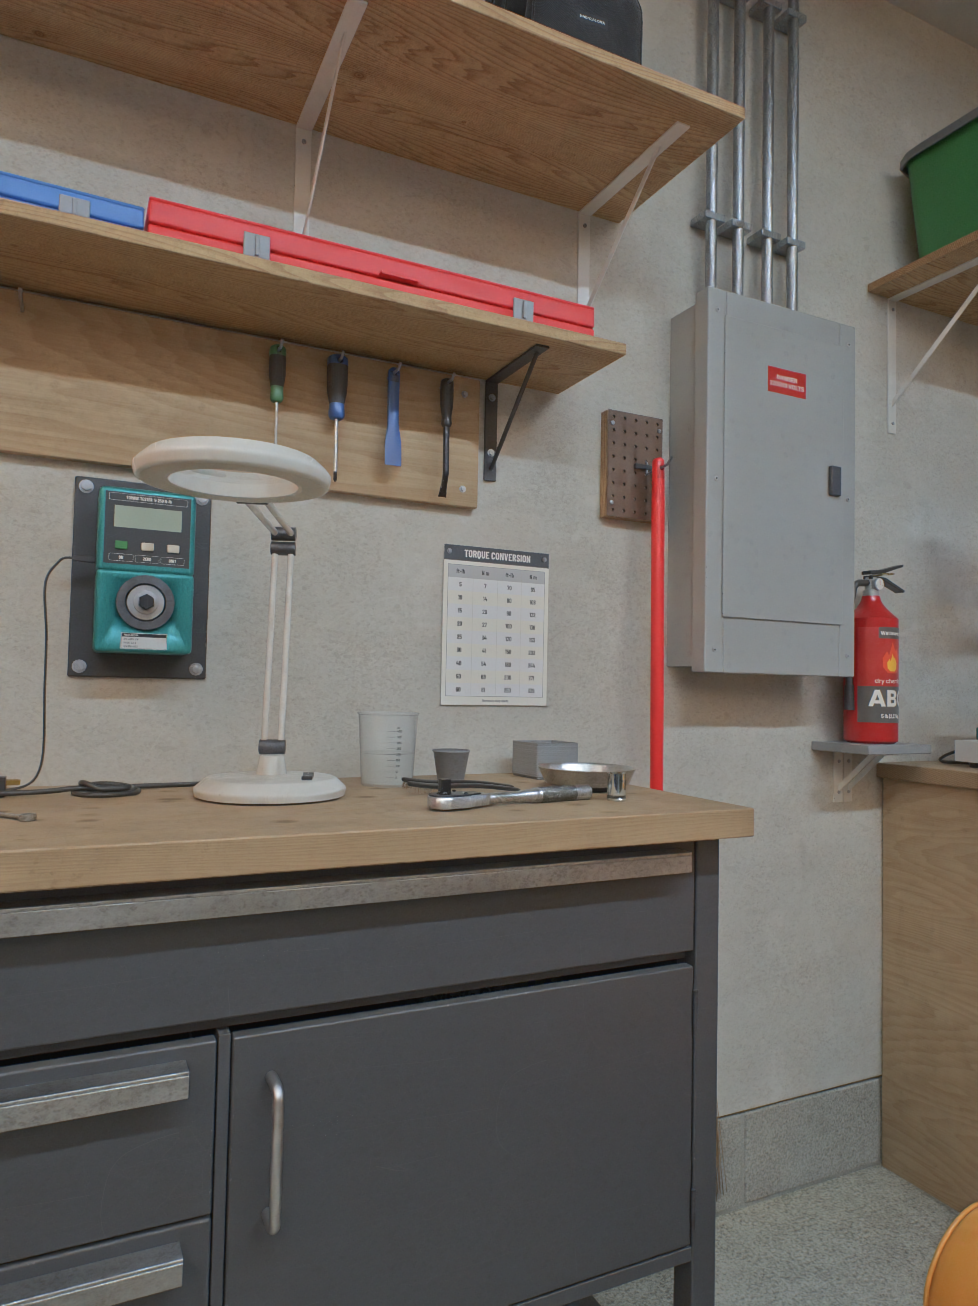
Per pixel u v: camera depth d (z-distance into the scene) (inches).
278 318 50.68
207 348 51.28
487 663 59.59
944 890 70.74
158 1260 32.33
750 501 63.87
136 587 46.63
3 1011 31.10
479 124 54.34
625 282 65.82
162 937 33.53
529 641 61.10
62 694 48.08
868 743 70.38
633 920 43.27
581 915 41.93
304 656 54.14
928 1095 71.36
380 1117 37.20
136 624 46.51
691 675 67.59
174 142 51.52
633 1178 42.85
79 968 32.23
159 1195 33.23
